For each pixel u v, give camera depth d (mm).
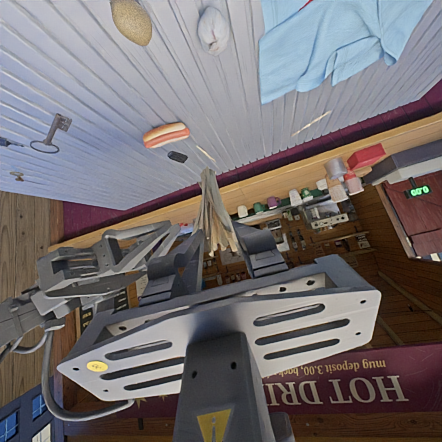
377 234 2469
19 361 1126
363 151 835
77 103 322
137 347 95
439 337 1704
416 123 764
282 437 87
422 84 524
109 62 282
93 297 201
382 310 2140
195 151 566
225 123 489
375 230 2488
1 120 317
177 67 305
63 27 224
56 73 269
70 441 1102
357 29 308
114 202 797
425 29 353
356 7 267
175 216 1205
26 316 193
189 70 315
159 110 381
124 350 92
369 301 68
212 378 59
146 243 192
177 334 68
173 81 327
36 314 200
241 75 350
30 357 1176
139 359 74
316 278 81
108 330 86
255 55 319
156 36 256
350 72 399
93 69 276
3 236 1219
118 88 314
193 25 254
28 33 221
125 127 402
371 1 260
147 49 278
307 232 3026
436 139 989
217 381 58
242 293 82
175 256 109
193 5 234
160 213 1063
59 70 267
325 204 2585
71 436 1106
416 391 672
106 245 186
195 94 377
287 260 2885
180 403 55
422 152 1013
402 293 2245
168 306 85
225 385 57
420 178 2069
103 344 69
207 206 215
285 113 495
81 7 211
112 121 378
